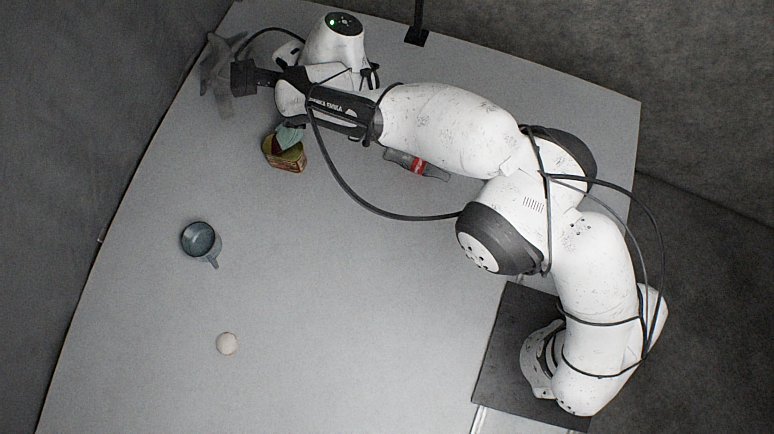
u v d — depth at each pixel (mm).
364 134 661
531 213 562
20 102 763
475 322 1109
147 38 1101
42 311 989
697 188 2000
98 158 1085
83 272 1126
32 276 924
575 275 562
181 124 1279
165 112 1393
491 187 592
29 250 897
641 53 1432
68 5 799
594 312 590
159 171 1235
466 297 1128
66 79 877
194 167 1237
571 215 577
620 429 1729
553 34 1527
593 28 1426
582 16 1398
